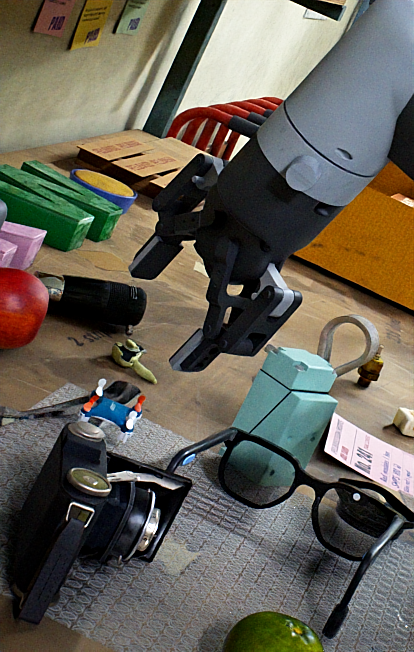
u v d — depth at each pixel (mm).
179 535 895
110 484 753
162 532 838
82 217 1410
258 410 1029
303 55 3439
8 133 1733
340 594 909
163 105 2228
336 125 777
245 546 919
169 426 1067
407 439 1275
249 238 834
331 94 775
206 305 1425
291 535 965
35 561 730
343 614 831
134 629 762
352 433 1213
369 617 894
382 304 1753
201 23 2202
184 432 1067
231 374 1247
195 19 2203
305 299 1617
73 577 789
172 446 1032
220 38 2542
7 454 905
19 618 719
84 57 1870
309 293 1653
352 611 892
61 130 1926
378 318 1674
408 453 1237
